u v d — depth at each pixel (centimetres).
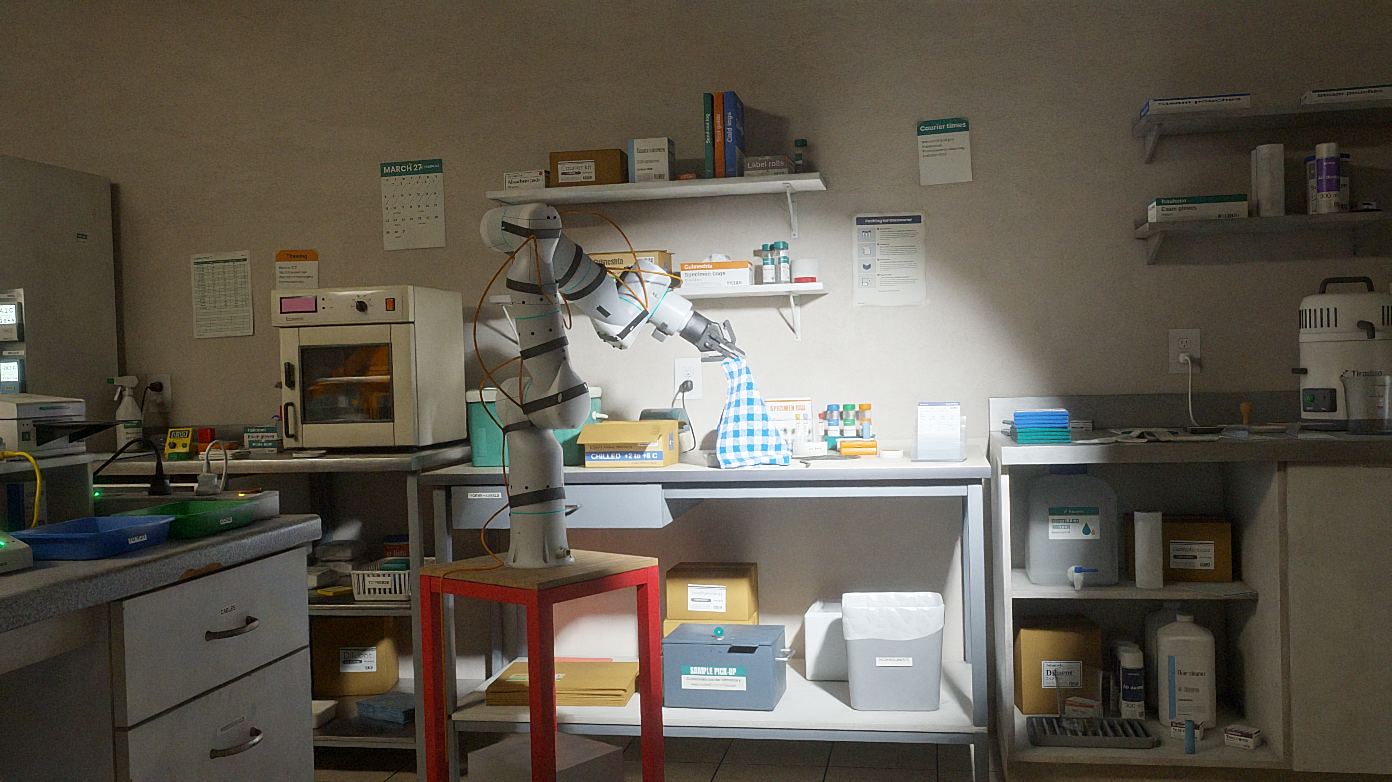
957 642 374.0
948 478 302.5
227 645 178.4
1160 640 332.9
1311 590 297.4
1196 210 339.9
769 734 315.6
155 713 161.7
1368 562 295.0
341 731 346.2
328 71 405.4
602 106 389.1
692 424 386.8
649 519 317.4
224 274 413.9
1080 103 363.2
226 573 178.6
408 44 400.1
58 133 423.8
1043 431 312.7
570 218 392.0
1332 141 351.1
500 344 397.4
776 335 381.2
